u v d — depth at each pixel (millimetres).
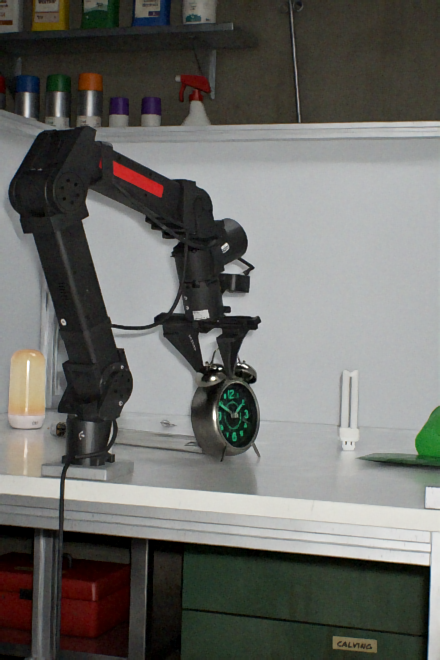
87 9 3154
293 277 2439
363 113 3064
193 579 2632
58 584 1543
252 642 2591
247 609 2593
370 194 2388
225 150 2482
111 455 1621
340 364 2411
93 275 1585
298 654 2559
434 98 3007
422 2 3014
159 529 1542
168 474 1647
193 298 1760
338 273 2410
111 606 2863
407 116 3028
